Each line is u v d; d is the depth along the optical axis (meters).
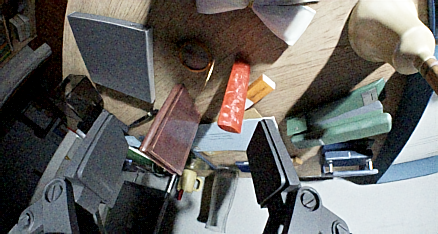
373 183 0.279
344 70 0.136
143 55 0.174
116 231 0.524
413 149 0.169
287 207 0.052
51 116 2.522
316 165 0.338
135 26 0.146
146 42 0.157
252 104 0.226
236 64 0.160
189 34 0.156
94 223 0.051
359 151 0.221
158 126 0.178
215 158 0.452
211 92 0.227
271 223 0.061
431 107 0.097
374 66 0.116
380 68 0.114
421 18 0.050
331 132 0.158
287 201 0.054
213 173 0.600
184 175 0.628
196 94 0.239
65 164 1.187
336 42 0.116
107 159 0.064
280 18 0.106
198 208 0.626
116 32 0.150
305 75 0.160
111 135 0.068
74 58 0.223
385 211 0.222
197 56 0.169
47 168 1.024
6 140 1.730
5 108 1.721
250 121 0.248
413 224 0.152
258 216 0.449
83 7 0.136
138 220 0.470
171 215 0.702
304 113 0.201
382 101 0.143
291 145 0.292
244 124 0.259
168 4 0.130
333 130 0.156
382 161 0.207
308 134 0.183
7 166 1.663
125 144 0.085
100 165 0.058
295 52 0.142
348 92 0.154
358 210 0.273
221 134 0.310
